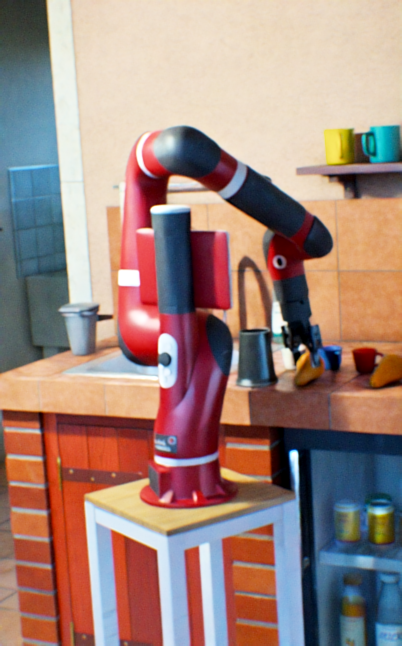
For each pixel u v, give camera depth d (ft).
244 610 9.474
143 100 11.408
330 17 10.439
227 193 8.203
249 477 8.435
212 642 8.928
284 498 7.966
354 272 10.693
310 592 9.367
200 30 11.020
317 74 10.578
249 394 9.046
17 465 10.269
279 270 9.020
